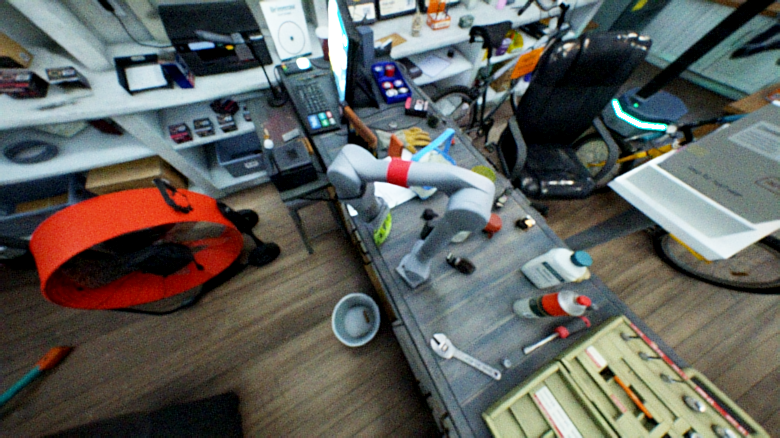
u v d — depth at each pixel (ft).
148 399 4.160
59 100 3.713
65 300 3.357
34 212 4.778
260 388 4.253
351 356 4.539
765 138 1.582
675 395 2.034
